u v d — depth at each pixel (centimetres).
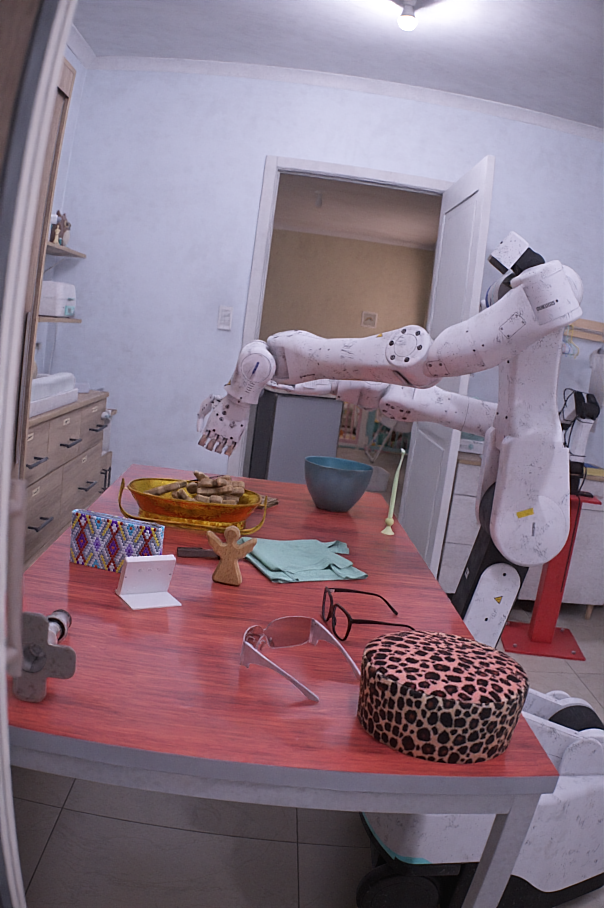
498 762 78.4
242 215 369.6
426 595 135.8
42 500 249.2
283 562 143.4
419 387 134.4
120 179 366.1
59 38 35.1
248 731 80.7
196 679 91.8
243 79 357.9
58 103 154.2
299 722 84.3
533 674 286.6
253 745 77.8
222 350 380.3
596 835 139.3
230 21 293.8
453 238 332.7
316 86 358.7
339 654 105.3
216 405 155.6
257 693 90.3
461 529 344.9
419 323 965.3
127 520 126.1
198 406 384.7
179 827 168.9
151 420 385.8
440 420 166.9
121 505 171.9
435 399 165.5
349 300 960.6
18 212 36.0
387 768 75.9
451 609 129.5
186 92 358.9
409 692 78.3
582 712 156.3
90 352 380.1
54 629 90.7
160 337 379.1
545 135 362.1
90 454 312.4
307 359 144.6
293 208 804.7
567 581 349.4
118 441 387.4
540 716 162.0
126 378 382.3
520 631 331.5
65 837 155.8
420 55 308.0
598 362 364.0
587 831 138.2
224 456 388.8
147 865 151.6
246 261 373.3
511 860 78.7
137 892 141.1
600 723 152.2
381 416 777.5
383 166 365.6
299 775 74.5
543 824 133.8
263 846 165.8
